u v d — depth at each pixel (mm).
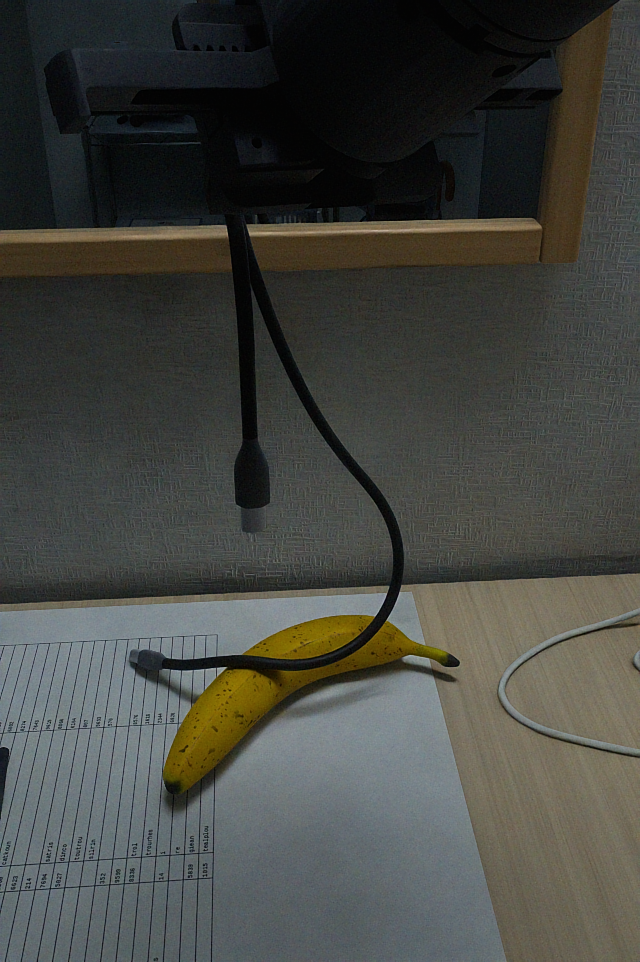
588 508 647
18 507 613
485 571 668
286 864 465
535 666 583
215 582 655
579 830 482
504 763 519
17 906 446
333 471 617
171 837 479
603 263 559
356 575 661
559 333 580
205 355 570
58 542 629
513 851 472
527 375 593
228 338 565
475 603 635
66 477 605
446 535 650
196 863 466
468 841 477
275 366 577
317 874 461
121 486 611
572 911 444
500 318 572
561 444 620
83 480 607
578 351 587
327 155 290
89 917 442
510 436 614
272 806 495
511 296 565
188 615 624
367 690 566
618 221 547
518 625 616
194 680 573
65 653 593
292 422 597
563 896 451
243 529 408
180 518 627
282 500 626
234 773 513
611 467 632
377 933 435
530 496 639
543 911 444
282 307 558
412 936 434
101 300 548
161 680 573
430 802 497
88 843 476
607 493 642
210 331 562
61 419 584
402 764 518
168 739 534
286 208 289
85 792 502
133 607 631
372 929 436
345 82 246
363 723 544
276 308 558
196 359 571
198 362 572
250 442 387
